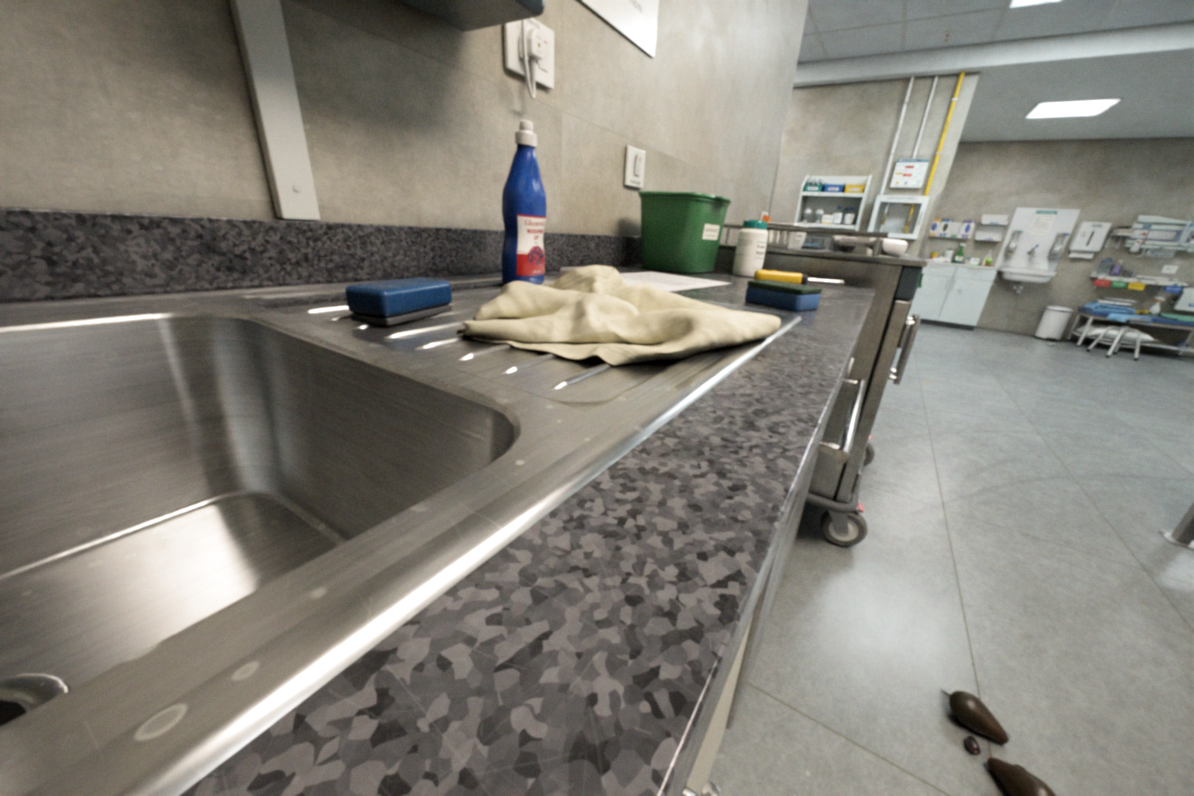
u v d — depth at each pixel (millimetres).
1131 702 1044
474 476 162
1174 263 5111
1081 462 2279
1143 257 5222
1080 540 1638
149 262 409
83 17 356
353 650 95
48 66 348
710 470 183
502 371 292
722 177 1626
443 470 266
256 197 479
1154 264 5193
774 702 983
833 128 4114
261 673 87
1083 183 5299
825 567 1404
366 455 311
